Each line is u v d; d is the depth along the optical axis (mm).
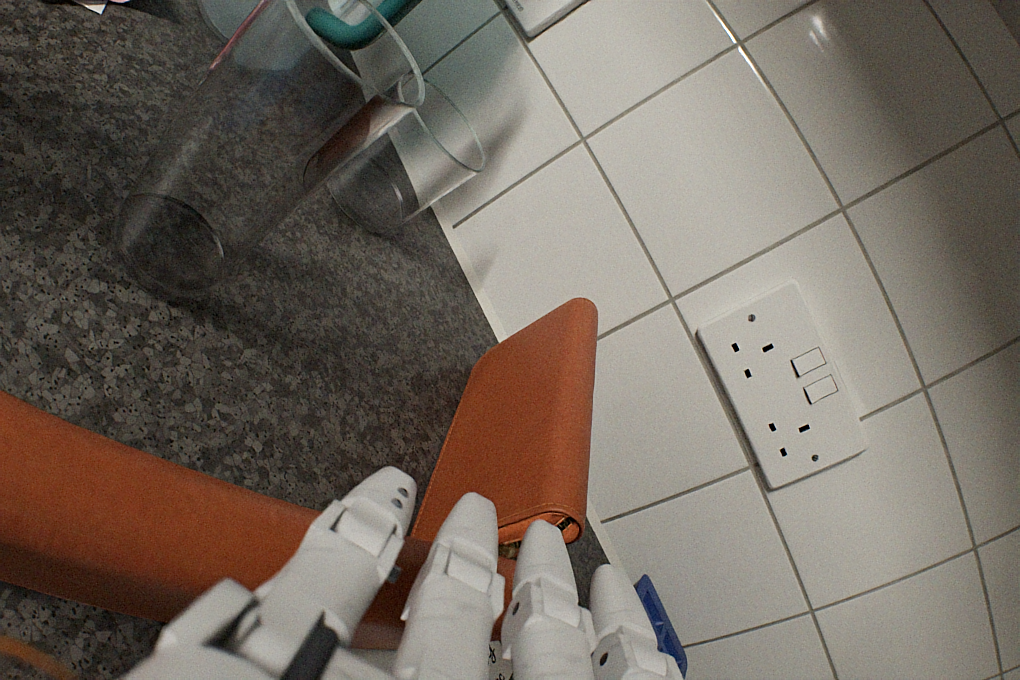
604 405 440
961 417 317
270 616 50
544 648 78
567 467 238
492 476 265
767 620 399
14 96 174
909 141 311
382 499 96
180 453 191
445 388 370
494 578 91
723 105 367
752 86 355
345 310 319
